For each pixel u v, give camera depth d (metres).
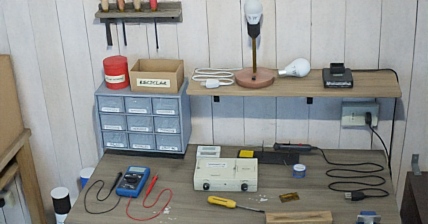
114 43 1.868
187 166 1.761
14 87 2.053
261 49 1.694
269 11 1.643
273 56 1.687
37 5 1.921
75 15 1.882
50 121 2.081
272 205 1.494
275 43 1.671
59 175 2.165
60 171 2.153
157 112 1.725
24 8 1.945
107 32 1.815
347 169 1.583
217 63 1.762
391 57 1.552
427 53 1.506
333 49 1.610
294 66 1.593
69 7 1.880
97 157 2.064
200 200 1.575
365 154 1.647
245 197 1.553
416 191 1.496
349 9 1.552
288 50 1.663
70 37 1.920
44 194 2.229
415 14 1.484
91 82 1.954
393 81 1.479
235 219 1.464
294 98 1.709
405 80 1.558
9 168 2.119
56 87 2.015
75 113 2.026
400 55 1.540
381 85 1.470
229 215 1.485
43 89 2.041
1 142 1.943
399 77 1.562
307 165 1.653
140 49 1.842
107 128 1.813
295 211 1.449
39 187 2.224
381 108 1.615
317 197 1.490
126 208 1.585
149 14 1.716
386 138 1.641
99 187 1.714
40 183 2.214
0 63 1.955
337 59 1.616
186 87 1.775
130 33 1.834
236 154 1.785
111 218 1.552
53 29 1.933
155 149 1.779
